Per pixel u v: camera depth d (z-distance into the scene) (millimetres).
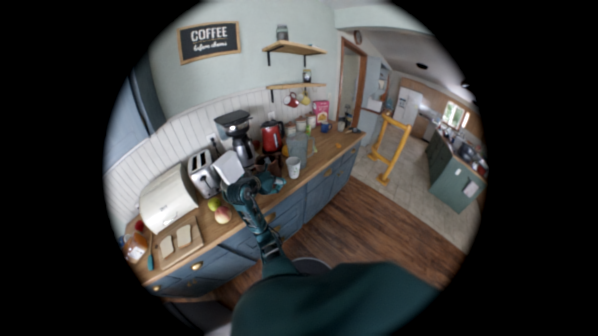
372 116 2151
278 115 1035
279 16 467
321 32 752
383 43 1151
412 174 1879
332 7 541
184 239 363
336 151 900
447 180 1107
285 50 649
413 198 1457
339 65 1187
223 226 472
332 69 1155
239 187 315
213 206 493
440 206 1196
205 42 338
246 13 341
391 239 1074
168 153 526
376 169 2049
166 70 289
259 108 875
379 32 826
